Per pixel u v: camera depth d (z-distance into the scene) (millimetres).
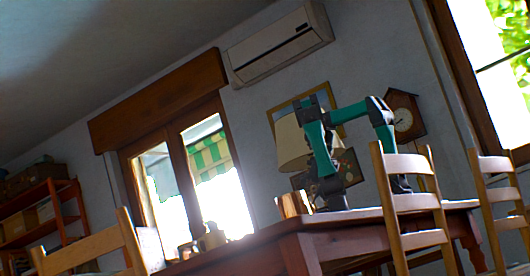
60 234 6480
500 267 2615
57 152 7020
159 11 5264
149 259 2498
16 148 7098
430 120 4941
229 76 5902
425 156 2354
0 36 4937
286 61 5499
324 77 5411
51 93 6089
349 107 3080
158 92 6242
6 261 6974
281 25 5390
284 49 5410
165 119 6261
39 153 7166
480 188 2664
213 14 5566
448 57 4982
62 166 6846
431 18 5038
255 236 2124
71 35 5220
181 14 5410
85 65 5764
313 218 2112
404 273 2028
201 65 5989
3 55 5207
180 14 5406
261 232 2112
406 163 2200
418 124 4886
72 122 6872
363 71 5235
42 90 5979
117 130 6497
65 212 6926
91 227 6724
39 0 4646
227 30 5916
